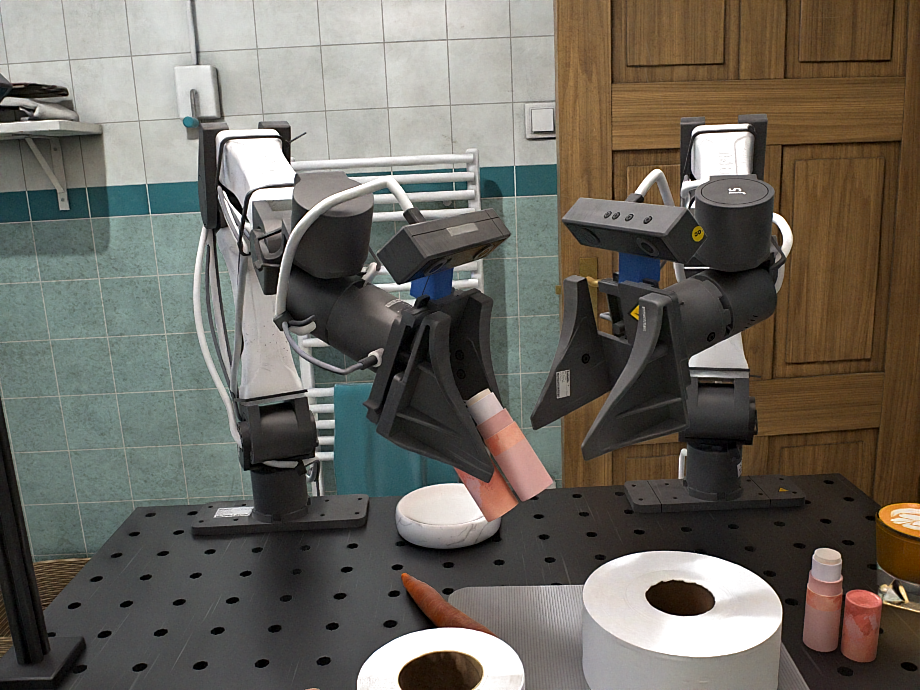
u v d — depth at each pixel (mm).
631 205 553
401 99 1852
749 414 846
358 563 801
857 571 737
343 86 1842
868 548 779
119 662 648
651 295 534
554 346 2001
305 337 1886
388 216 1815
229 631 689
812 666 603
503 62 1840
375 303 563
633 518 874
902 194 1742
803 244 1756
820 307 1792
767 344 1802
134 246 1912
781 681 583
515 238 1935
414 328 560
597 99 1653
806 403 1841
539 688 590
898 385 1846
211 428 2024
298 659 645
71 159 1860
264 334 840
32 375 1977
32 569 628
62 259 1913
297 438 850
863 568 742
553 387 609
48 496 2054
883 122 1702
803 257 1763
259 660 646
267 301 842
